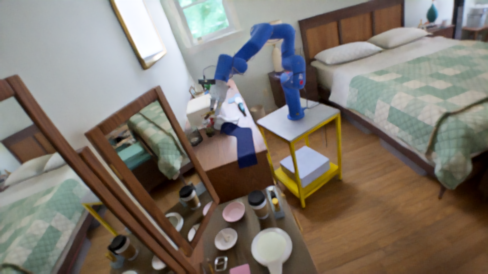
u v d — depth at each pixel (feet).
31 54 1.270
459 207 3.851
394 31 7.833
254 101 9.551
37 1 1.417
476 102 3.498
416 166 5.063
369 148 6.219
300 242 2.117
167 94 4.376
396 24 8.535
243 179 3.434
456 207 3.878
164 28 6.282
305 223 4.866
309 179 5.142
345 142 6.791
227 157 3.312
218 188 3.442
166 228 1.786
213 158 3.407
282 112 5.089
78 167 1.121
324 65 7.874
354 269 3.704
